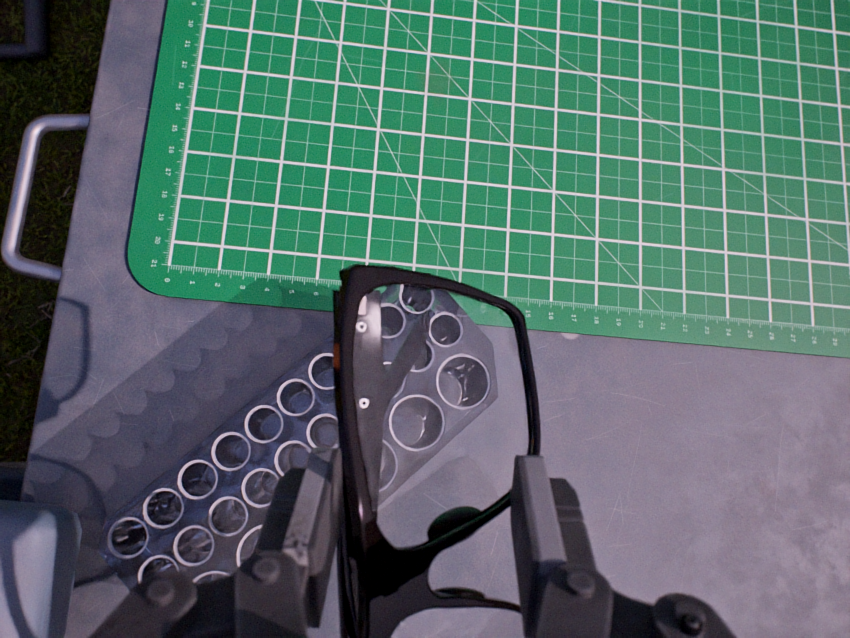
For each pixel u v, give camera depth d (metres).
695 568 0.354
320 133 0.377
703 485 0.364
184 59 0.377
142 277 0.351
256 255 0.360
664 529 0.357
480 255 0.373
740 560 0.358
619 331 0.373
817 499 0.369
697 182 0.397
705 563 0.355
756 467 0.369
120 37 0.378
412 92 0.389
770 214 0.398
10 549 0.265
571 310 0.373
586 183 0.389
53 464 0.330
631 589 0.349
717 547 0.358
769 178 0.403
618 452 0.362
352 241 0.367
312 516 0.146
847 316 0.390
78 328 0.345
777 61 0.420
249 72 0.380
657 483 0.361
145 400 0.341
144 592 0.126
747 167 0.403
